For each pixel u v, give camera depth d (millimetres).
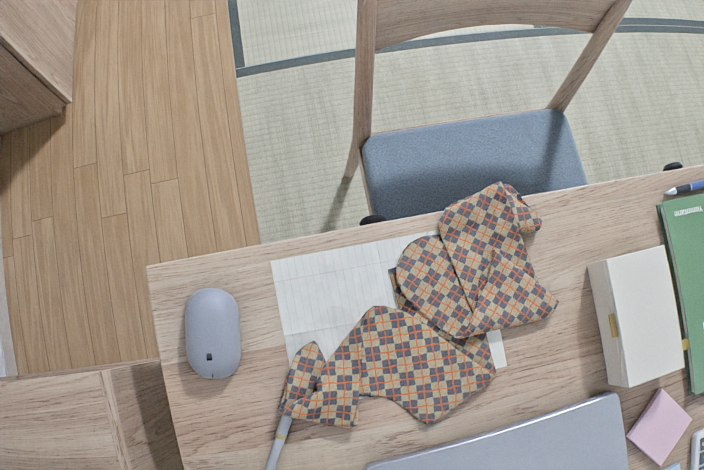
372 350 591
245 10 1428
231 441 572
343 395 566
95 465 557
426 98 1409
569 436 572
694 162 1426
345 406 567
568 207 632
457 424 587
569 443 571
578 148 1409
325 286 604
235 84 1391
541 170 941
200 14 1421
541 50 1451
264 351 590
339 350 581
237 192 1347
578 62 840
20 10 979
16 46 973
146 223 1324
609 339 587
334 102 1395
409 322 598
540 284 616
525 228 610
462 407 590
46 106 1277
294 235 1337
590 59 811
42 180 1327
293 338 593
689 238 618
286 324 595
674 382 604
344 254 610
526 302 596
